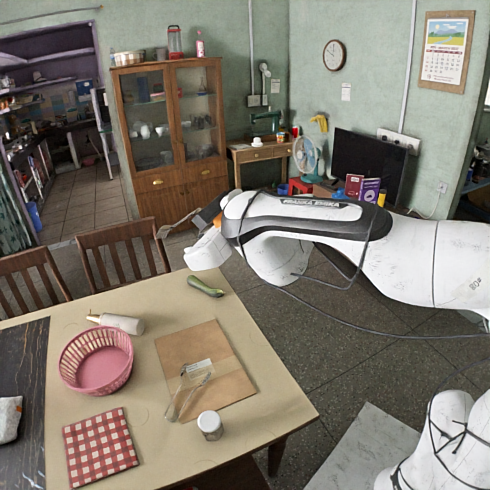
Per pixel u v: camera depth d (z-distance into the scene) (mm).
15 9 1579
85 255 1227
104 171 4803
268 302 2020
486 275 245
